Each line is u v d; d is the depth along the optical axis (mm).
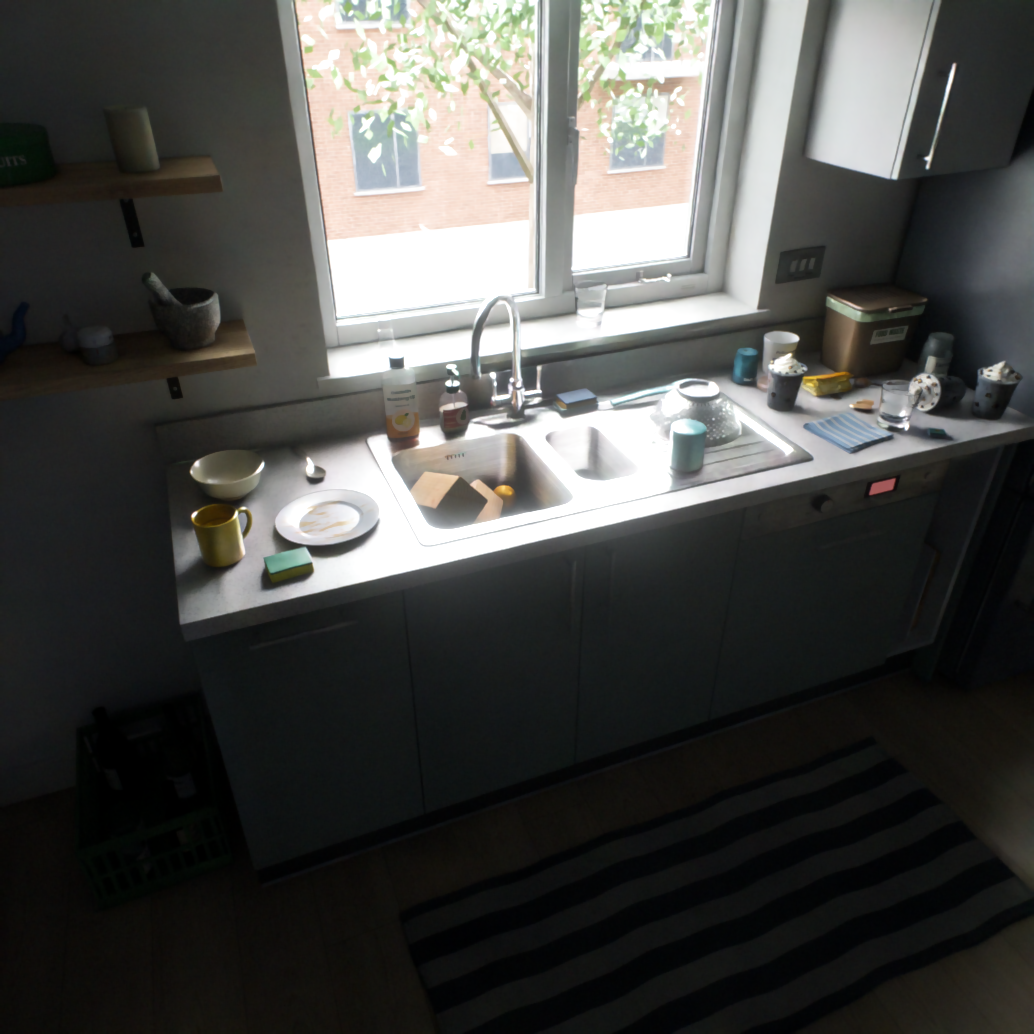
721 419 2094
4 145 1360
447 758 1935
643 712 2127
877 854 2080
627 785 2261
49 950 1899
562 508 1740
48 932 1934
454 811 2148
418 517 1714
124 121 1443
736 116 2197
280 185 1714
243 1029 1753
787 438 1994
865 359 2262
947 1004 1792
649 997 1793
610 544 1780
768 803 2203
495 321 2236
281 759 1741
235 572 1563
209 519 1592
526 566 1722
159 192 1456
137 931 1931
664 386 2185
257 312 1826
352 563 1584
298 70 1772
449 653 1767
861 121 1935
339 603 1542
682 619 1996
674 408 1986
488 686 1863
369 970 1850
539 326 2228
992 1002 1796
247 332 1753
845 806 2197
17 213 1575
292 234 1771
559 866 2046
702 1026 1743
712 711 2238
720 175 2270
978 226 2137
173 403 1859
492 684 1865
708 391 2020
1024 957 1876
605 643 1937
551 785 2247
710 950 1878
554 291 2257
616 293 2332
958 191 2170
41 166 1419
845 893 1993
